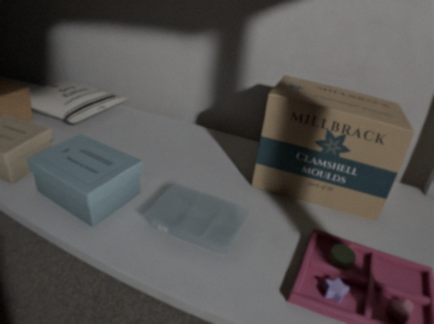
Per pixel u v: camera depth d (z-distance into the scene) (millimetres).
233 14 576
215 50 622
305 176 448
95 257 332
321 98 427
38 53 821
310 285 323
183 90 690
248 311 294
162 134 614
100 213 376
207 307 294
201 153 564
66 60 789
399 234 413
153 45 670
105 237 361
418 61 478
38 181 402
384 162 395
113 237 363
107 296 484
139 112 699
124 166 400
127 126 630
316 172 439
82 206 363
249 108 648
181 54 655
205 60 640
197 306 294
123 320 449
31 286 471
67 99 618
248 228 404
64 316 436
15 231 574
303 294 312
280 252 371
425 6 434
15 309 425
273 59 585
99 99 655
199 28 614
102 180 368
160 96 720
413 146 542
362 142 396
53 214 382
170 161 529
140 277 317
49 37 779
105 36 708
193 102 693
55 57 800
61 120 627
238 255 361
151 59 688
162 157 538
